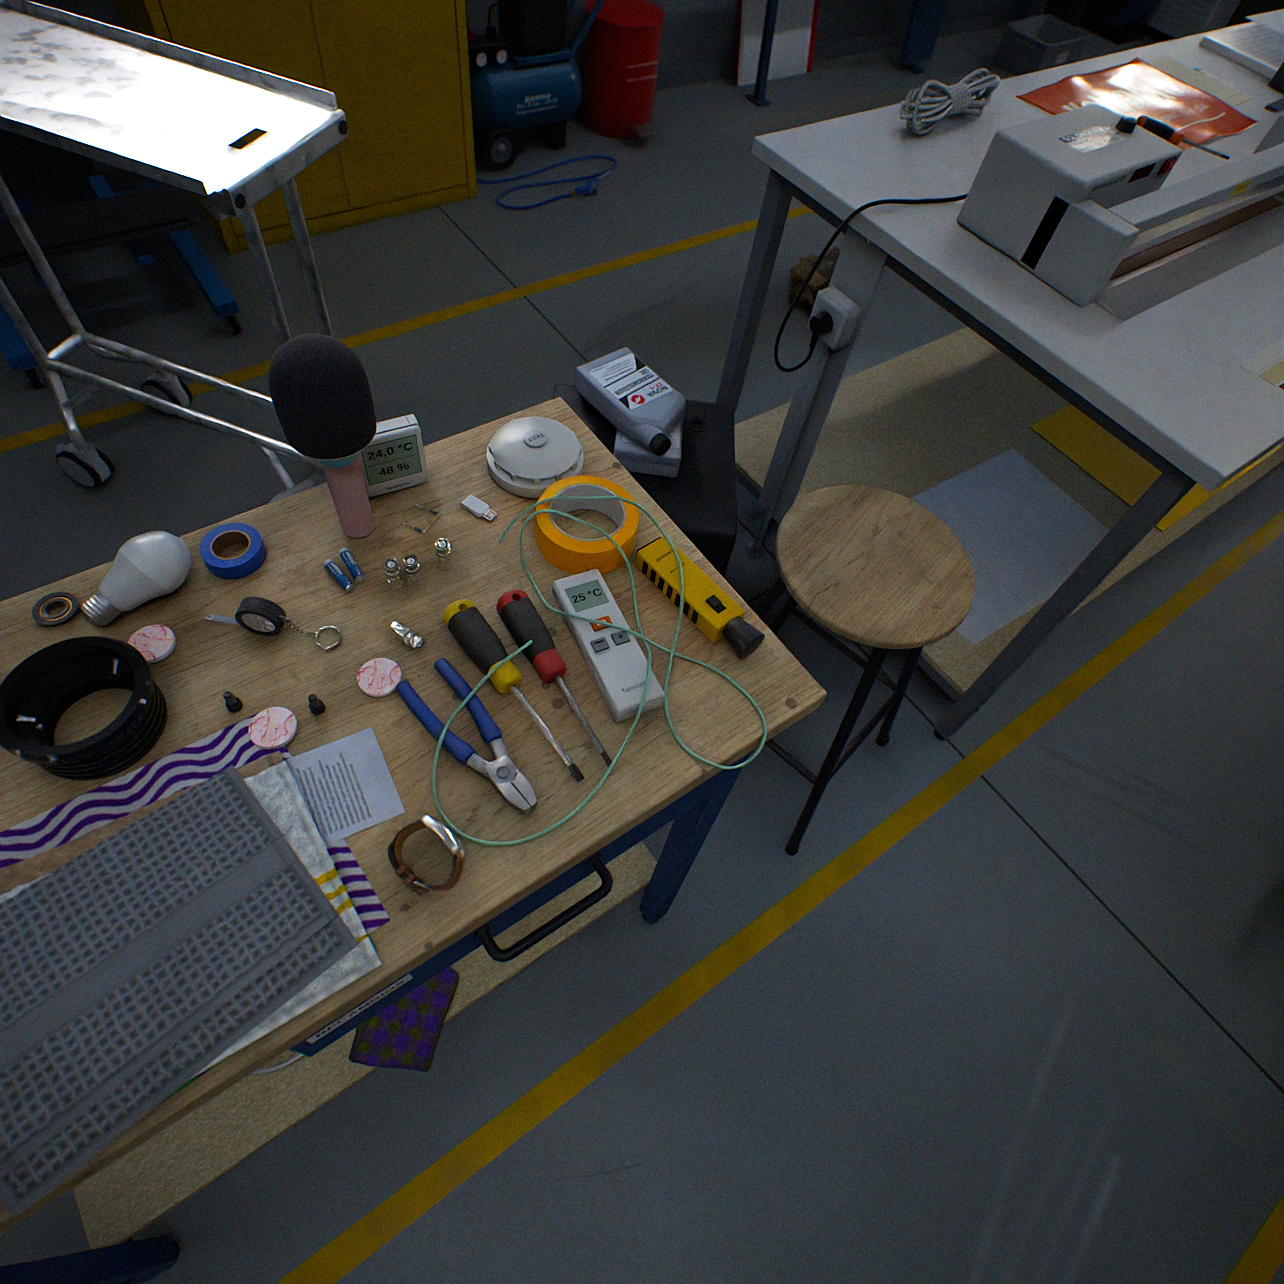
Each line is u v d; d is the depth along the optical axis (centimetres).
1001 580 186.7
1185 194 124.5
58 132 117.5
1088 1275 126.8
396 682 72.5
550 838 66.7
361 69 237.7
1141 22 494.7
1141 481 213.2
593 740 71.3
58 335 223.3
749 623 81.8
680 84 363.0
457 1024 137.1
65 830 62.3
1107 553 126.4
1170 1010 152.3
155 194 220.5
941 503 199.3
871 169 143.0
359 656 74.4
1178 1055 147.8
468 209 284.6
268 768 65.9
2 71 125.7
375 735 70.1
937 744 180.5
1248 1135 141.3
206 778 66.0
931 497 200.1
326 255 259.2
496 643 73.9
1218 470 105.2
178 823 61.2
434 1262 118.5
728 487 164.0
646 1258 121.7
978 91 161.2
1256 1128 142.1
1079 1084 143.0
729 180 318.7
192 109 125.7
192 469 201.2
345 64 234.2
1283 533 235.6
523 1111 130.8
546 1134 129.4
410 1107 129.3
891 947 153.3
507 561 82.8
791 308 145.0
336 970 58.1
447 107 260.5
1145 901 164.5
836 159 143.6
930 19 390.7
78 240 211.1
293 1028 56.5
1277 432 111.6
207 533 78.0
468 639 73.6
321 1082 114.9
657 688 73.6
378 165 260.9
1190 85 185.1
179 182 112.6
